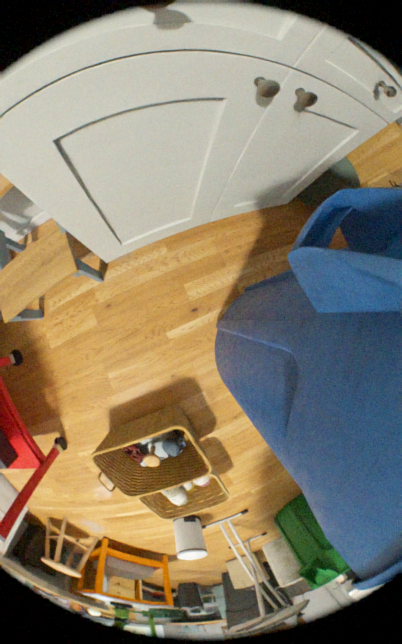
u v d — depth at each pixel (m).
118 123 0.136
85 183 0.214
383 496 0.052
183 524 0.695
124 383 0.692
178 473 0.601
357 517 0.062
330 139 0.253
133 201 0.332
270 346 0.317
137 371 0.700
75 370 0.653
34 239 0.590
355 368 0.128
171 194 0.368
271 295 0.421
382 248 0.169
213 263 0.738
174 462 0.664
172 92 0.111
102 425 0.676
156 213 0.426
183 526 0.679
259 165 0.339
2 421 0.390
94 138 0.141
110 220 0.358
